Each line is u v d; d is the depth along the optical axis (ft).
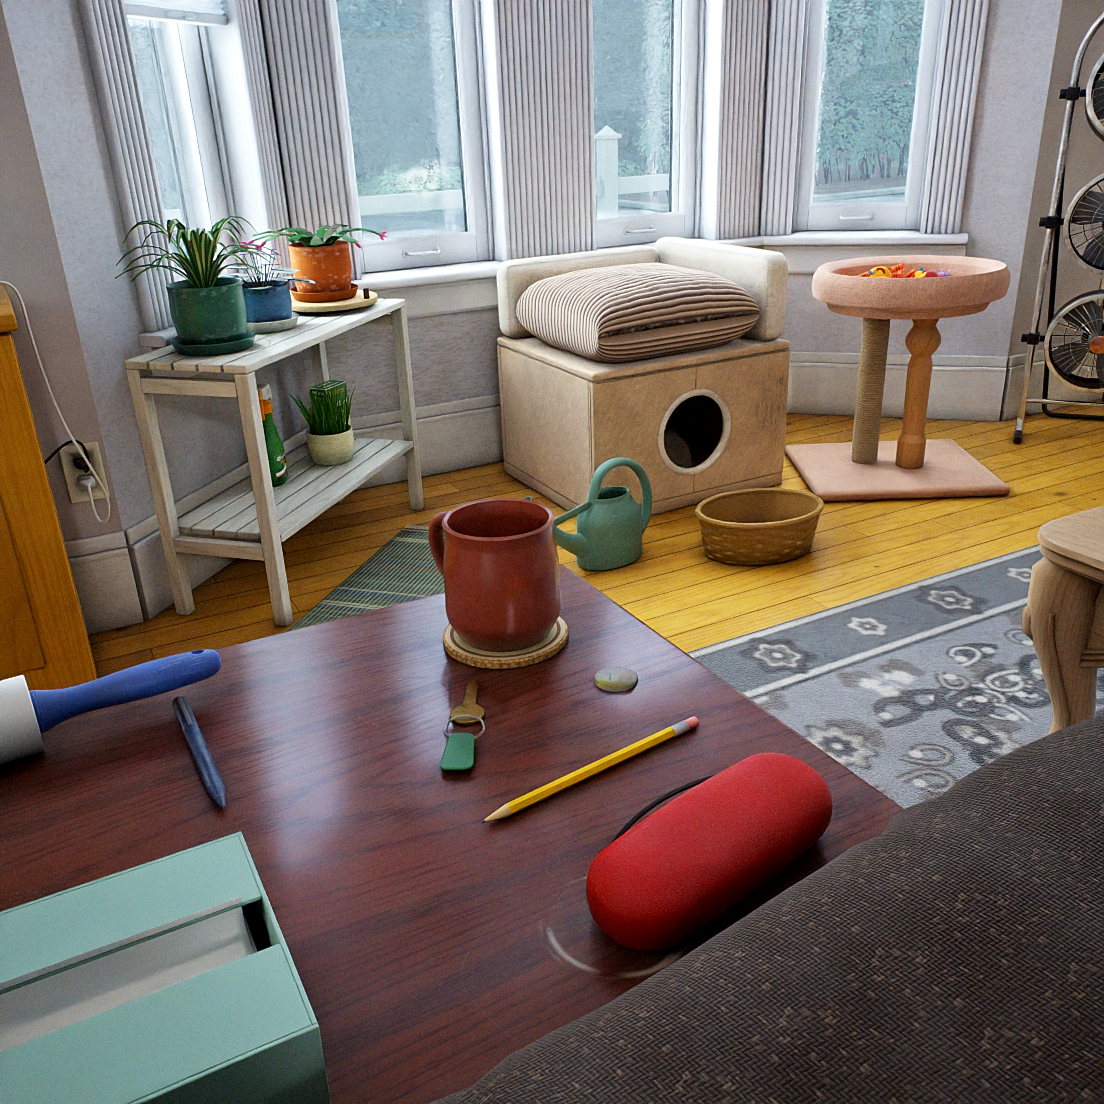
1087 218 9.183
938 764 5.166
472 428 9.674
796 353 10.839
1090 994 1.047
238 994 1.251
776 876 1.806
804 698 5.770
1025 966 1.087
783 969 1.124
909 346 8.643
